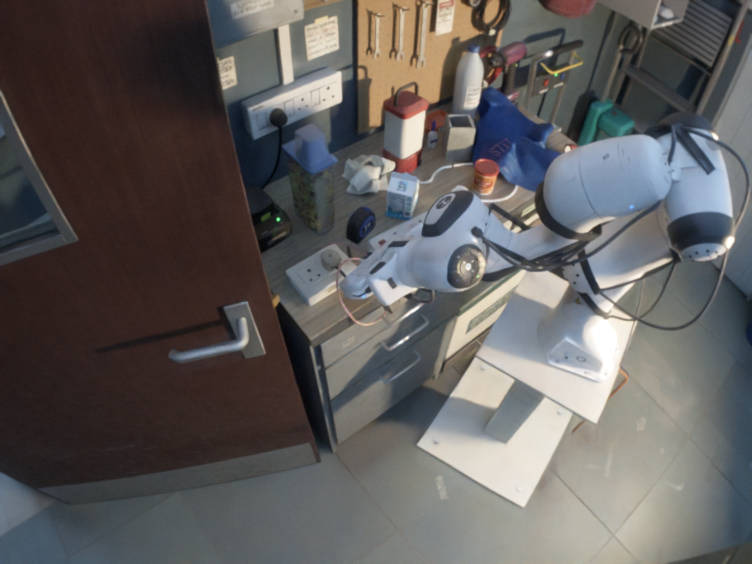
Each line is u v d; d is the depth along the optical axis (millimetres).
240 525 1497
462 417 1738
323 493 1581
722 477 1557
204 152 532
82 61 384
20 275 571
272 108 1000
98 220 553
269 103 988
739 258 2023
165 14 382
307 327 981
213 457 1336
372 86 1184
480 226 773
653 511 1508
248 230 658
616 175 553
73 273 608
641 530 1469
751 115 1605
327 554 1455
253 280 747
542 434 1696
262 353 919
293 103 1030
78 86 404
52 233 555
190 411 1052
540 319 1195
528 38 1463
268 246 1079
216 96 478
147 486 1430
